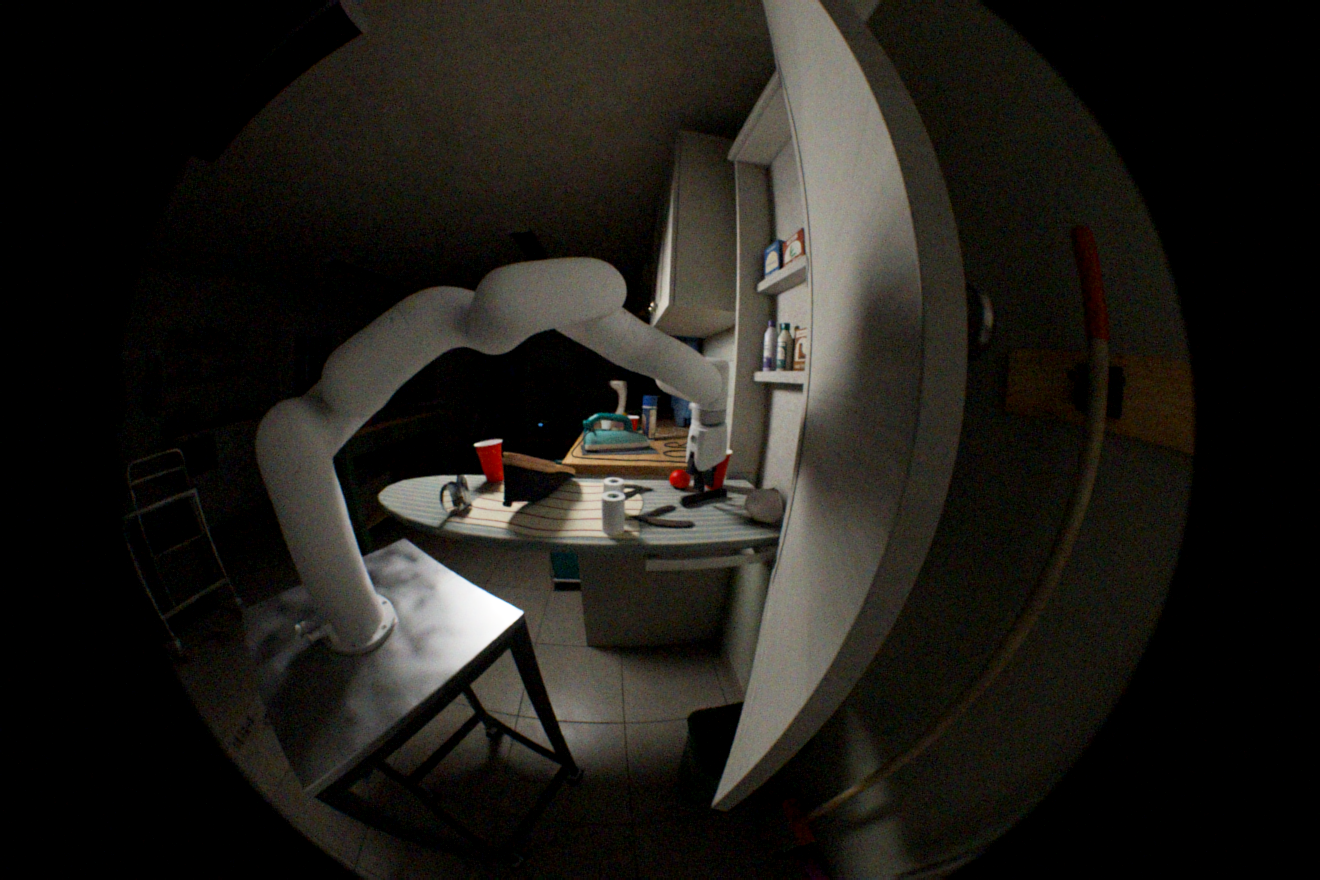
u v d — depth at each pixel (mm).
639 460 1037
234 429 931
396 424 1659
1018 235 135
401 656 209
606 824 334
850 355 163
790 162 608
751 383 874
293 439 150
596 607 1078
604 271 329
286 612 159
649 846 264
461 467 3079
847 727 333
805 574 207
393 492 571
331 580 179
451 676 212
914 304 66
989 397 232
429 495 597
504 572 1573
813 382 353
